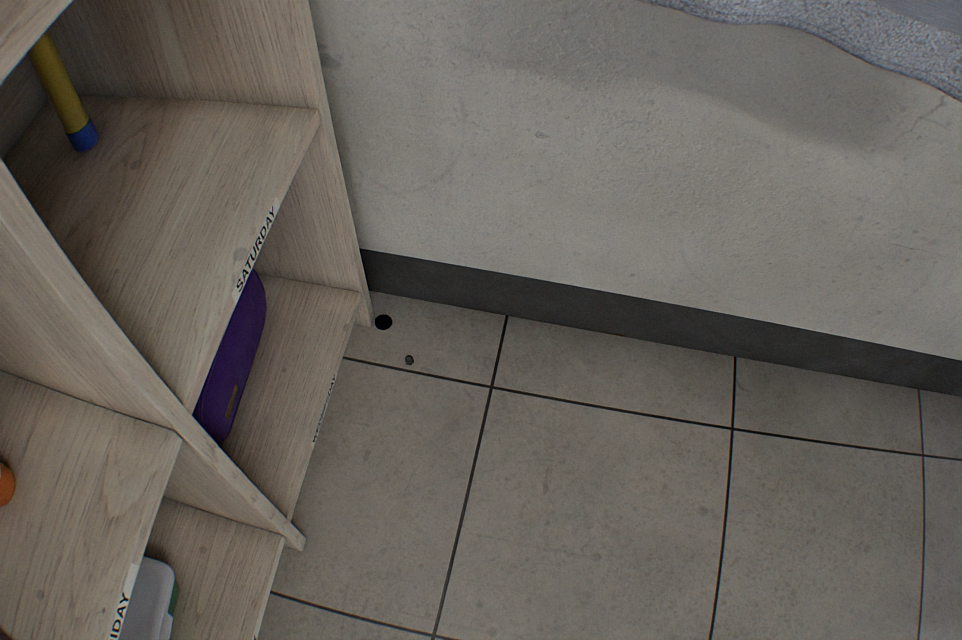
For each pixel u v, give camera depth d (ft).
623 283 2.754
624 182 2.275
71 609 1.241
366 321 3.096
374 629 2.430
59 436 1.468
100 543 1.331
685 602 2.444
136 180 1.902
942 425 2.763
